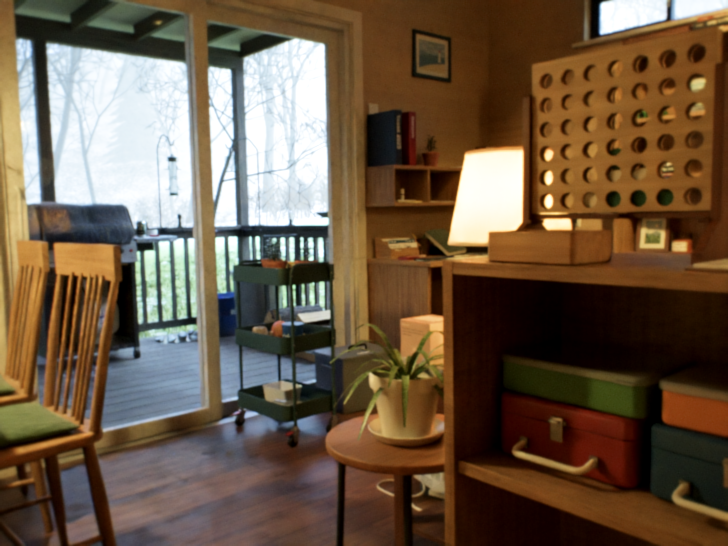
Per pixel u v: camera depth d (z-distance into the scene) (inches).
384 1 147.34
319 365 135.46
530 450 36.09
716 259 30.70
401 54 151.60
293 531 82.18
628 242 140.04
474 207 60.32
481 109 171.17
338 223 145.70
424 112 157.52
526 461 36.23
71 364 73.12
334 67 142.65
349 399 130.22
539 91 37.54
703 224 134.32
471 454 37.42
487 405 38.14
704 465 29.32
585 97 36.07
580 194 36.17
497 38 169.32
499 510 39.45
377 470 42.60
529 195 38.26
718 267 26.46
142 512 88.40
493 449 38.17
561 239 30.95
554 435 34.55
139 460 107.55
